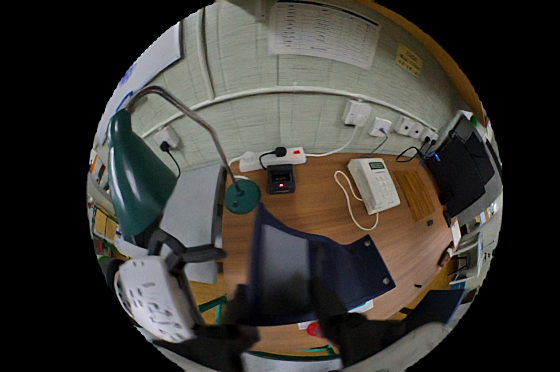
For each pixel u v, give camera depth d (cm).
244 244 34.1
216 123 33.8
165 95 6.8
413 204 42.7
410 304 66.1
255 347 17.4
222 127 35.9
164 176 9.2
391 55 14.5
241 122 36.3
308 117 39.0
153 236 7.6
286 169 41.7
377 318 22.2
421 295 68.0
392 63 17.2
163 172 9.2
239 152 47.7
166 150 29.3
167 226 33.2
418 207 42.1
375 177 43.2
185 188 41.6
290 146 50.0
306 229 37.3
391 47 11.5
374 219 39.4
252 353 18.7
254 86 26.6
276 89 27.5
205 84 20.1
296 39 15.3
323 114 38.4
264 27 10.7
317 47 17.6
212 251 9.1
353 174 45.9
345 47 16.6
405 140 50.1
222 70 19.4
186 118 27.6
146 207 6.5
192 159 43.6
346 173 48.0
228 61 17.5
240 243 34.1
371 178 39.7
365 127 43.9
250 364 13.8
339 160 51.2
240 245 33.8
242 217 37.9
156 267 5.5
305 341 20.0
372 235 36.7
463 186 27.8
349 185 45.4
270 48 17.1
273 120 38.3
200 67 15.6
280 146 49.1
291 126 41.6
